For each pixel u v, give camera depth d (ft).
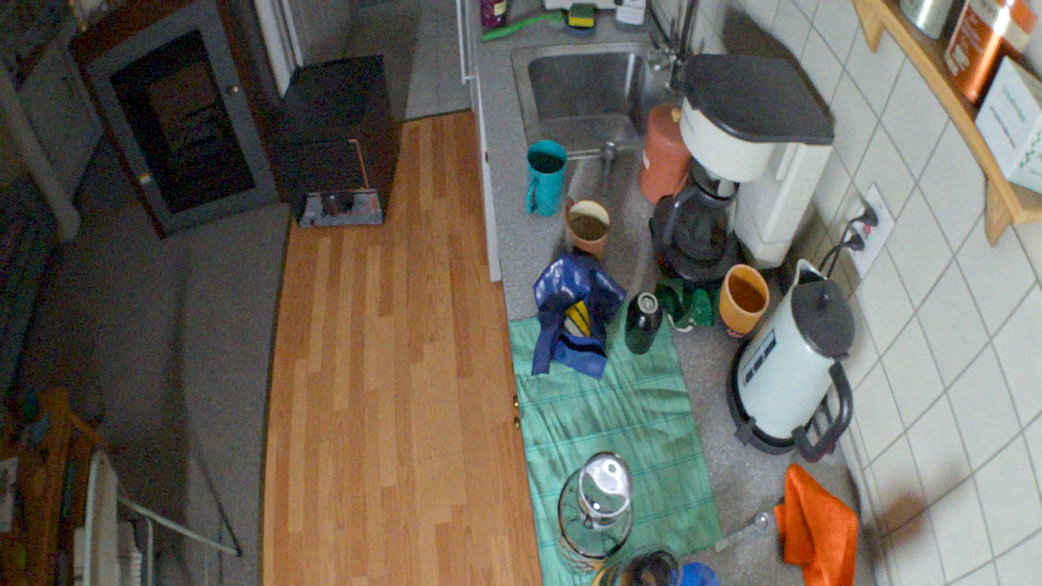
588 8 4.204
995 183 0.990
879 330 2.130
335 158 6.095
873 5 1.413
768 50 2.814
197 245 6.955
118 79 4.826
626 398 2.611
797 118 2.174
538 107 4.362
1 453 3.460
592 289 2.781
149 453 5.252
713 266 2.880
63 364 5.732
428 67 9.014
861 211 2.170
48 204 6.273
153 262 6.790
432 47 9.358
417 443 5.629
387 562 4.973
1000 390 1.299
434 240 7.006
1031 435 1.109
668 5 4.227
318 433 5.615
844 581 2.077
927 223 1.701
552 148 3.079
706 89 2.213
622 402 2.600
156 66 4.983
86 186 7.876
